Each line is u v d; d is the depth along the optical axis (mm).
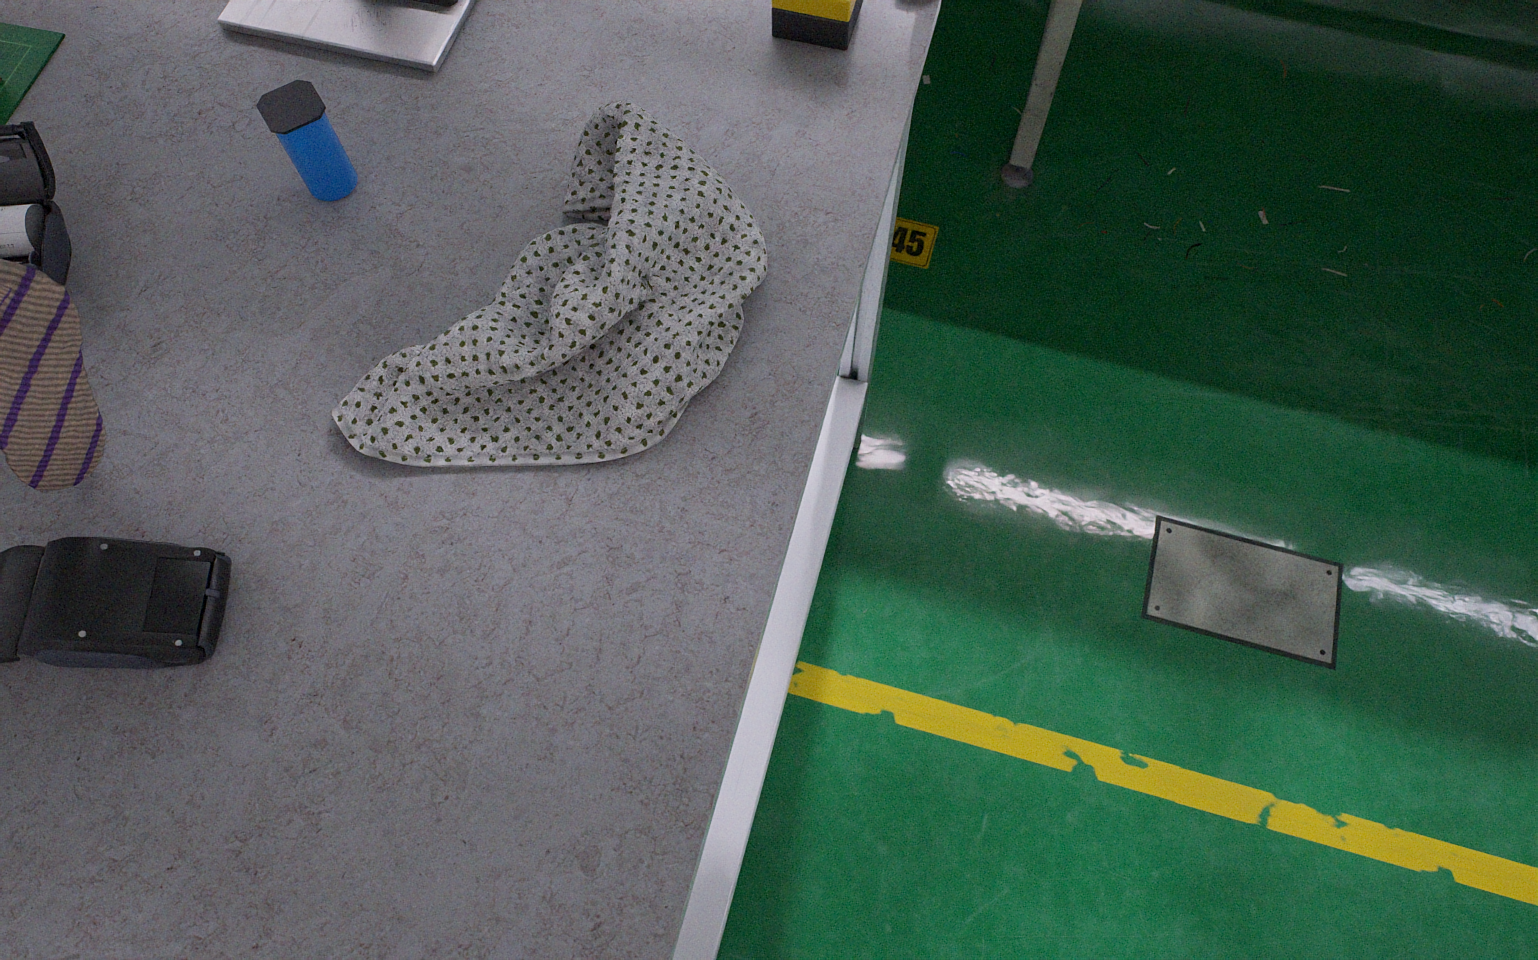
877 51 937
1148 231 1941
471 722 694
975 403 1792
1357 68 2110
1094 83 2088
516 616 724
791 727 1569
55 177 876
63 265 821
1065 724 1573
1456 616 1644
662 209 780
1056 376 1814
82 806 671
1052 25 1651
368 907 648
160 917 645
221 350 809
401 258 844
